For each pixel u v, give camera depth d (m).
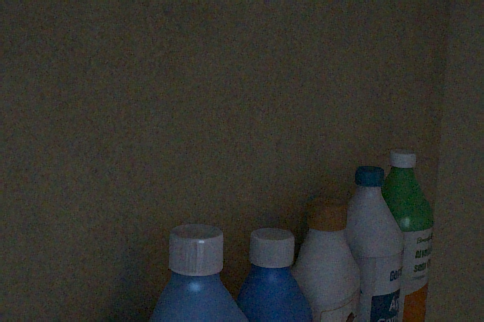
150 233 0.944
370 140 1.441
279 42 1.130
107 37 0.838
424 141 1.677
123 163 0.887
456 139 1.749
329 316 1.026
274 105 1.142
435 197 1.787
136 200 0.914
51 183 0.799
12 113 0.744
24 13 0.739
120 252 0.903
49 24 0.767
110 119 0.859
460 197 1.766
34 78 0.761
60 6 0.776
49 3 0.763
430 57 1.642
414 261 1.241
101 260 0.877
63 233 0.822
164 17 0.911
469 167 1.747
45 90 0.775
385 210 1.148
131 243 0.917
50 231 0.806
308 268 1.033
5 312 0.768
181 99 0.959
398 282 1.160
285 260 0.928
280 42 1.133
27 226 0.779
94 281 0.872
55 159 0.799
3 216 0.751
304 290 1.024
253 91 1.091
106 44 0.838
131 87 0.881
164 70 0.925
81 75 0.813
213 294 0.803
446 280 1.808
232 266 1.106
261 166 1.135
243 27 1.049
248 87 1.079
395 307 1.165
